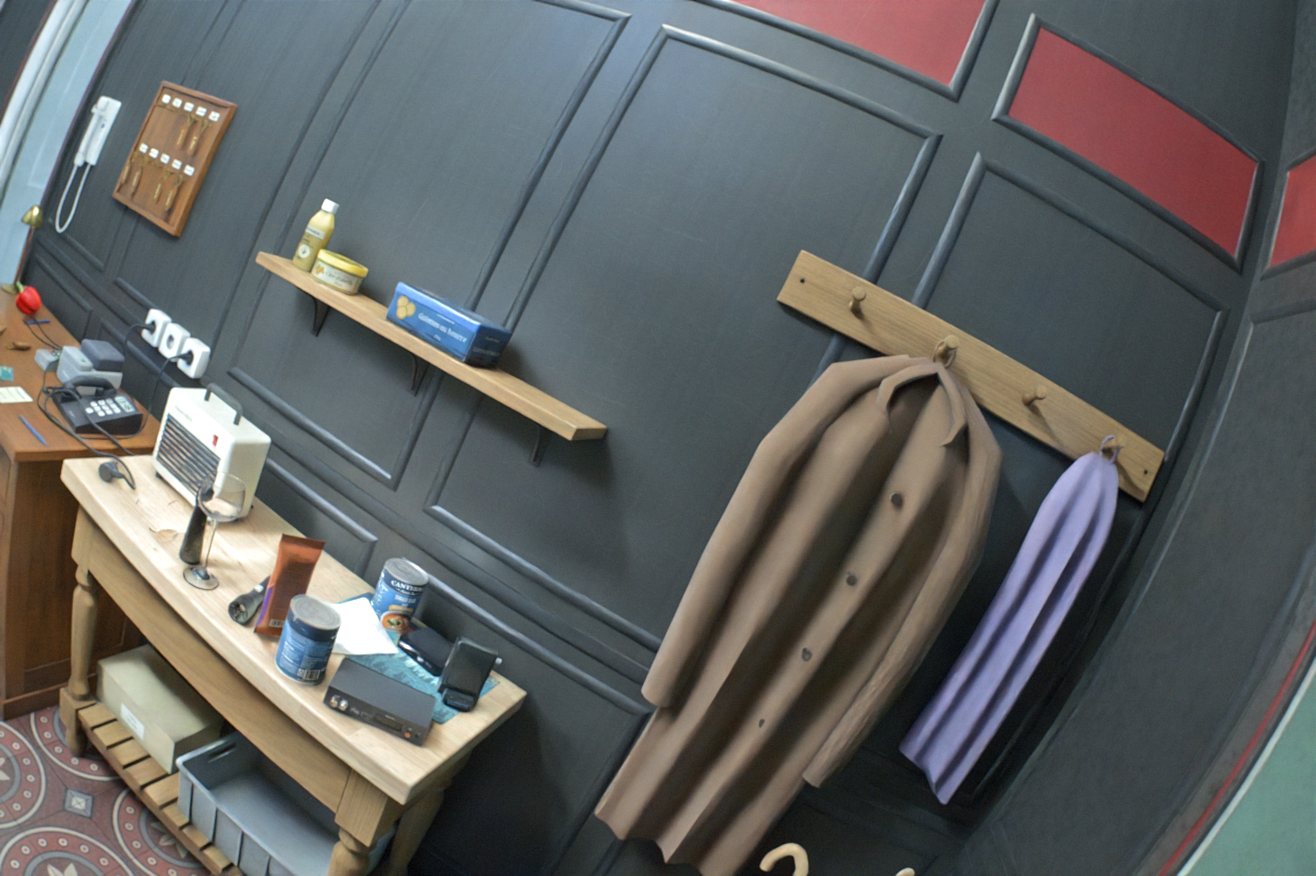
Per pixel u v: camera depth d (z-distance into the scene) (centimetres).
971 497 106.1
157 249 162.0
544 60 135.0
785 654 118.3
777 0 124.0
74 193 175.0
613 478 133.0
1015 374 114.8
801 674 112.1
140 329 162.8
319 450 148.0
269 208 151.2
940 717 113.0
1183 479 108.9
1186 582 93.1
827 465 110.6
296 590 105.2
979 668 112.3
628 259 131.7
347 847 100.6
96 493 109.1
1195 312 107.5
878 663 111.6
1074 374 114.0
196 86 159.2
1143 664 94.6
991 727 111.6
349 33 146.6
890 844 122.0
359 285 137.2
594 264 133.1
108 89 172.2
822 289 122.2
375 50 144.0
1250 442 88.9
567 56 133.9
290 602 105.2
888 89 120.1
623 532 132.8
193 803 113.9
